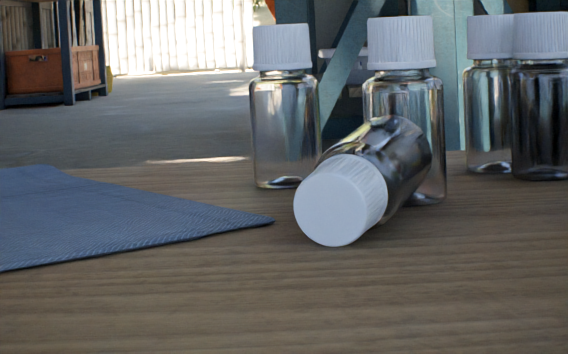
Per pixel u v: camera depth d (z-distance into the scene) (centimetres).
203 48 1048.0
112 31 1049.7
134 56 1052.1
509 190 53.4
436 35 167.8
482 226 44.2
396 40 49.1
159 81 855.5
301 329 30.3
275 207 52.3
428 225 45.2
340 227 41.4
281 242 43.3
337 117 311.0
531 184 55.0
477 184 56.1
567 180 55.6
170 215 49.8
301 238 43.9
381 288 34.6
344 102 320.6
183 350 28.8
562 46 54.8
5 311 34.0
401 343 28.3
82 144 337.0
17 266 40.2
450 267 37.0
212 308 33.2
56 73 578.4
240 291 35.3
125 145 325.2
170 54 1050.8
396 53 49.2
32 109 557.9
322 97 171.2
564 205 48.0
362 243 42.2
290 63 57.5
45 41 695.2
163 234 44.8
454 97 169.0
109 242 43.6
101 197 56.9
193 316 32.4
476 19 59.1
